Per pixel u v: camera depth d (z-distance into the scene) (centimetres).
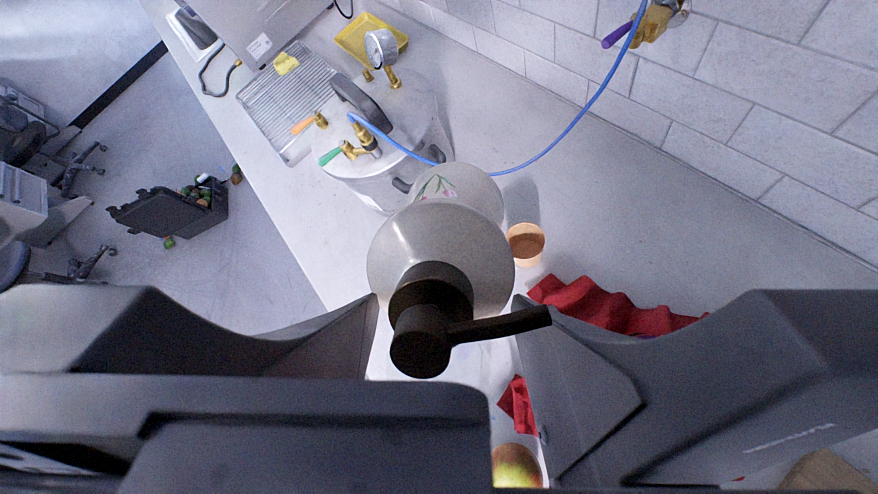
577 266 51.4
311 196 75.5
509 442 43.0
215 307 197.7
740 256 45.0
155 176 273.4
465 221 13.2
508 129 65.0
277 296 185.8
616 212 52.6
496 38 66.4
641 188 52.7
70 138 351.7
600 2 43.5
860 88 29.6
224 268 207.4
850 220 38.5
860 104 30.5
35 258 288.2
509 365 49.3
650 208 51.1
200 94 109.9
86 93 342.2
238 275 201.3
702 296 44.8
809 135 35.6
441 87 75.1
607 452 7.1
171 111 306.4
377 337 57.6
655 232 49.6
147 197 183.4
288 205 76.8
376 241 14.2
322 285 65.4
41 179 253.1
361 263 64.4
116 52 336.5
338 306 62.4
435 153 50.9
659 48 41.8
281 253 196.7
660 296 46.4
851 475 33.4
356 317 11.8
